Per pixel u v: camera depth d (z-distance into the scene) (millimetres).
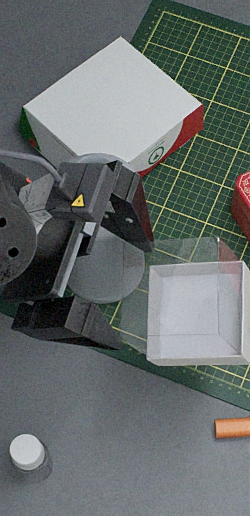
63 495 935
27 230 596
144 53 1136
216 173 1071
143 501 932
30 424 964
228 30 1149
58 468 946
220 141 1087
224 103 1107
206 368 982
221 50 1137
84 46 1145
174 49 1138
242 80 1120
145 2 1170
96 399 974
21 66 1134
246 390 973
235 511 928
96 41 1147
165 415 967
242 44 1140
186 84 1118
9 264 601
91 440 957
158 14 1159
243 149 1083
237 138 1089
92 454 951
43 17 1163
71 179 602
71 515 928
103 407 970
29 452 869
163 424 963
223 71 1125
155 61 1131
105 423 964
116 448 954
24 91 1120
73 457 950
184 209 1054
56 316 692
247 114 1101
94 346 763
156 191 1063
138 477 942
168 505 931
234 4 1168
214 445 954
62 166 624
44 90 1120
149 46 1140
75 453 952
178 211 1053
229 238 1040
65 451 953
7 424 964
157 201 1058
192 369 982
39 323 707
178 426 962
